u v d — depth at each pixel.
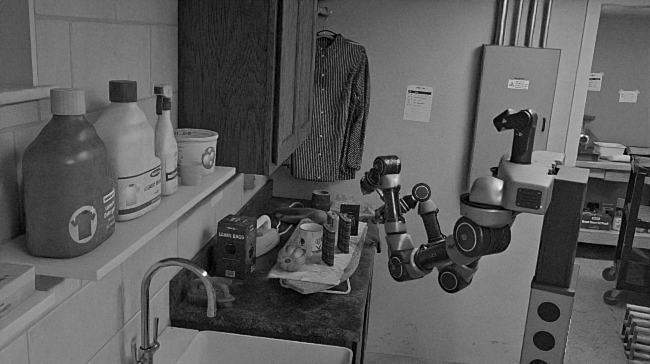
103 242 1.122
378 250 2.753
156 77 1.705
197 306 2.001
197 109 1.879
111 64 1.435
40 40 1.148
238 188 2.721
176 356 1.772
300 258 2.018
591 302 4.446
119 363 1.627
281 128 1.922
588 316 4.209
